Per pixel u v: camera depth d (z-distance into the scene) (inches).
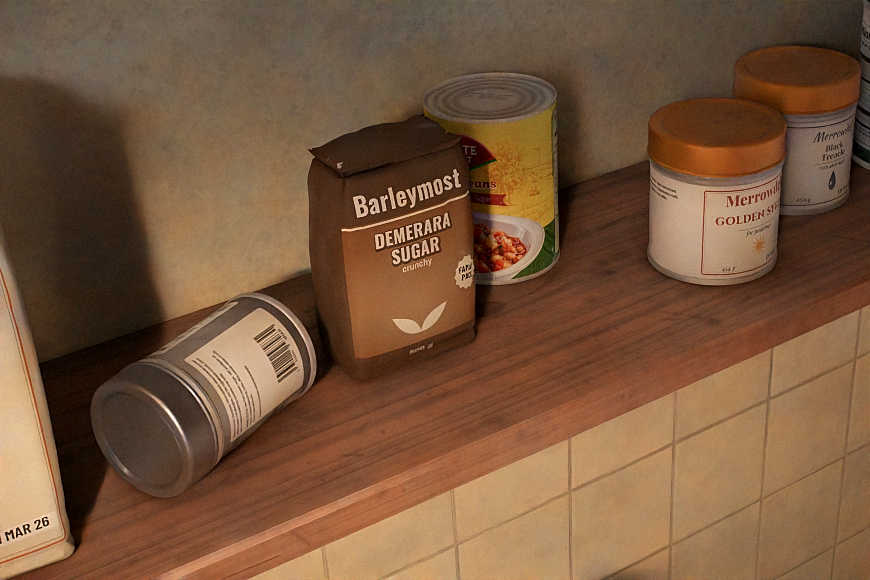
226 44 28.06
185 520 23.26
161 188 28.52
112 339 29.02
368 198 25.08
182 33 27.43
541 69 32.94
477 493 36.91
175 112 28.02
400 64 30.63
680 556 43.28
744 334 27.84
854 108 31.68
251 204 29.89
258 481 24.14
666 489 41.51
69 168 27.21
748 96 31.68
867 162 34.47
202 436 22.86
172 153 28.35
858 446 46.60
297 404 26.31
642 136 35.70
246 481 24.17
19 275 27.50
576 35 33.13
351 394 26.52
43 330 28.27
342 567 35.17
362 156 25.06
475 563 37.97
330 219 25.26
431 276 26.38
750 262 29.42
